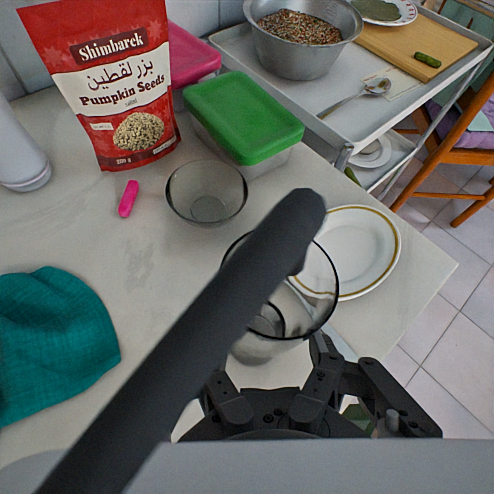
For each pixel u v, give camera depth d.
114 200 0.391
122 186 0.403
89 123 0.349
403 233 0.404
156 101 0.365
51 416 0.272
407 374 1.077
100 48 0.296
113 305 0.325
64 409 0.275
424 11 0.749
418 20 0.727
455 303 1.229
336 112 0.555
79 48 0.286
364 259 0.373
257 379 0.301
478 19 0.806
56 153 0.421
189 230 0.378
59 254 0.348
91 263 0.346
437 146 1.029
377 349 0.326
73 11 0.266
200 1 0.567
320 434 0.121
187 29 0.588
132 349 0.305
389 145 0.956
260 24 0.603
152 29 0.315
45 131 0.439
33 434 0.264
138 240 0.366
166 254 0.360
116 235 0.366
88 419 0.273
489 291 1.269
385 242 0.380
